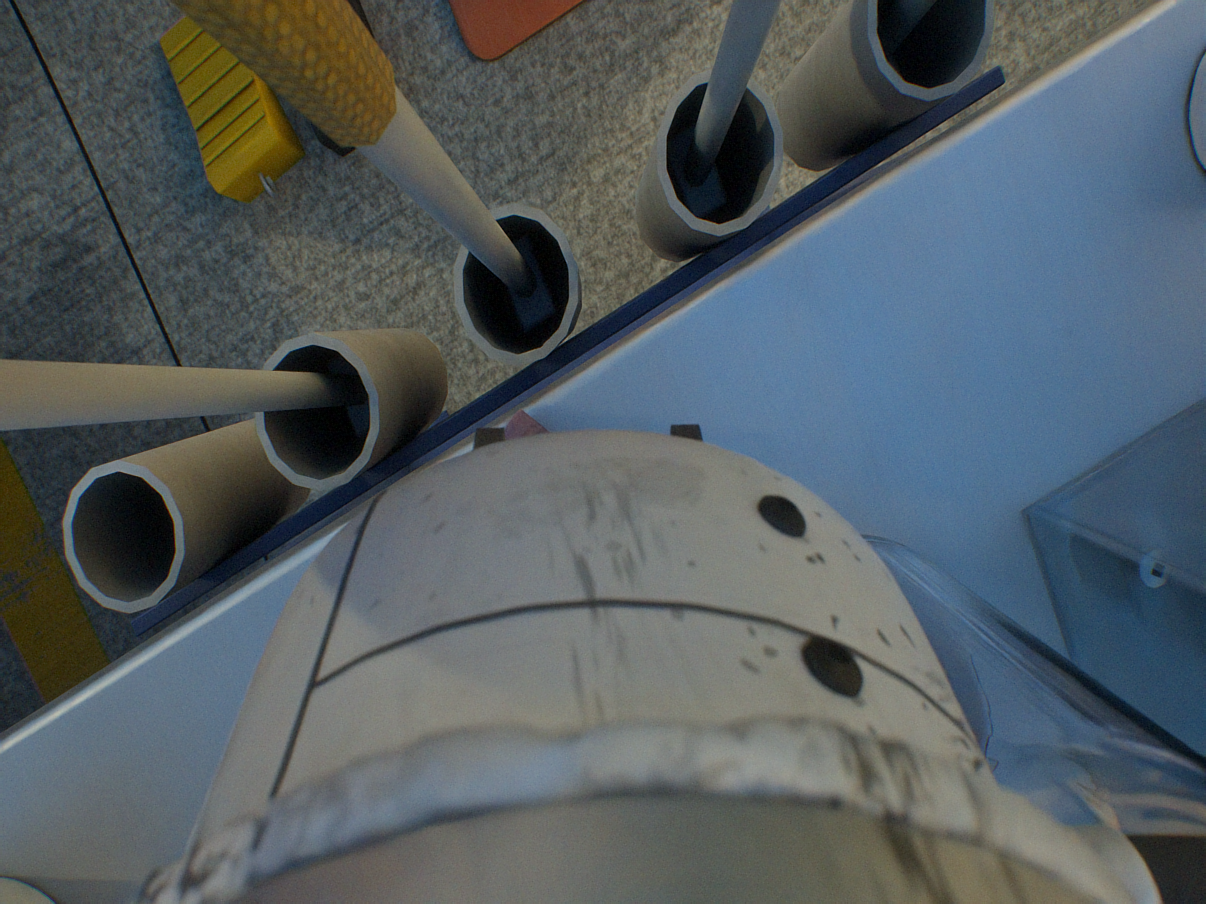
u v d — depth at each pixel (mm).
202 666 250
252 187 1074
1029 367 242
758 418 243
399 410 301
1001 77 300
